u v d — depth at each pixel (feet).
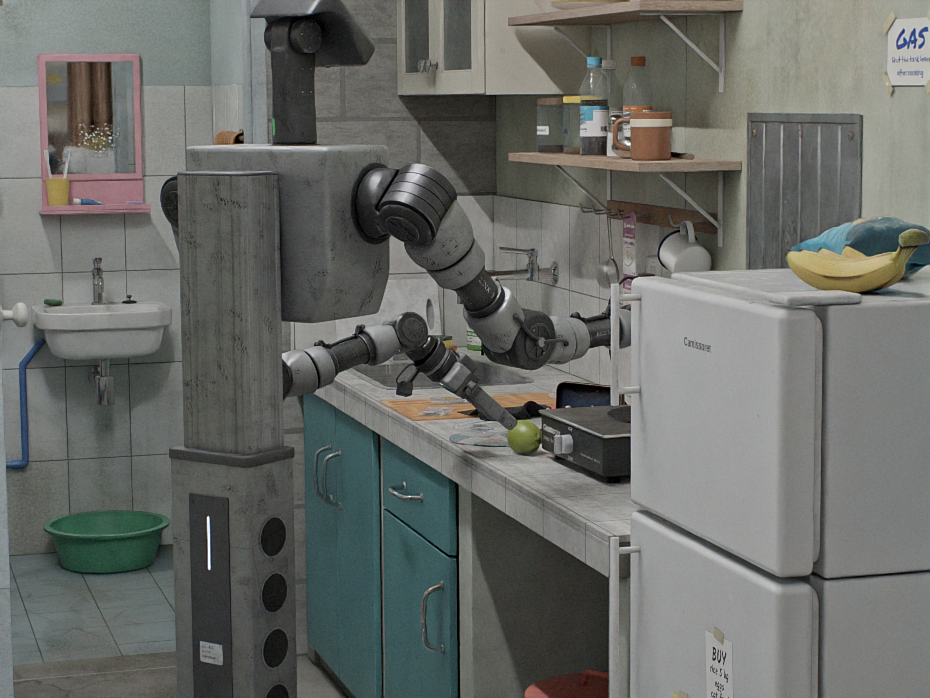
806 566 8.132
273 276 10.113
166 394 21.646
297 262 10.167
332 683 16.612
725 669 8.633
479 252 10.370
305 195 10.093
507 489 11.469
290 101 10.391
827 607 8.183
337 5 10.294
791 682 8.172
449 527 12.805
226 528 10.088
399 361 16.592
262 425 10.116
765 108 12.265
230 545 10.094
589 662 12.890
